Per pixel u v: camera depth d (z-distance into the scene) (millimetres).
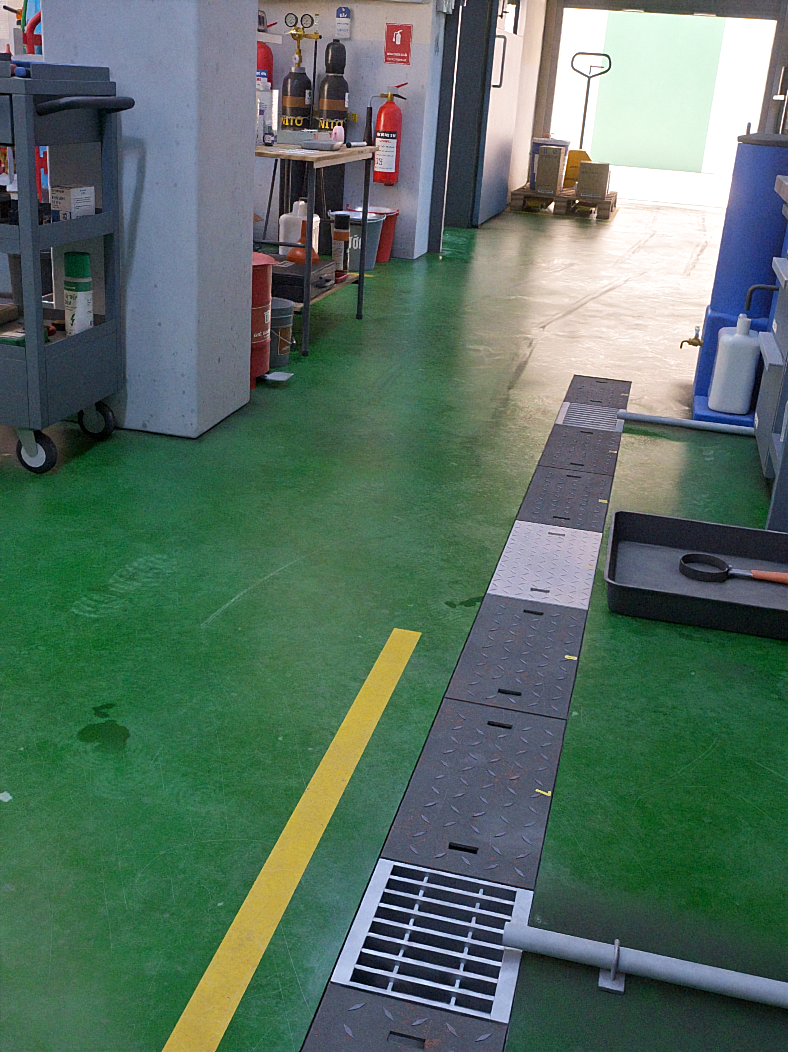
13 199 2425
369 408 3313
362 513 2518
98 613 1980
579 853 1449
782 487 2421
